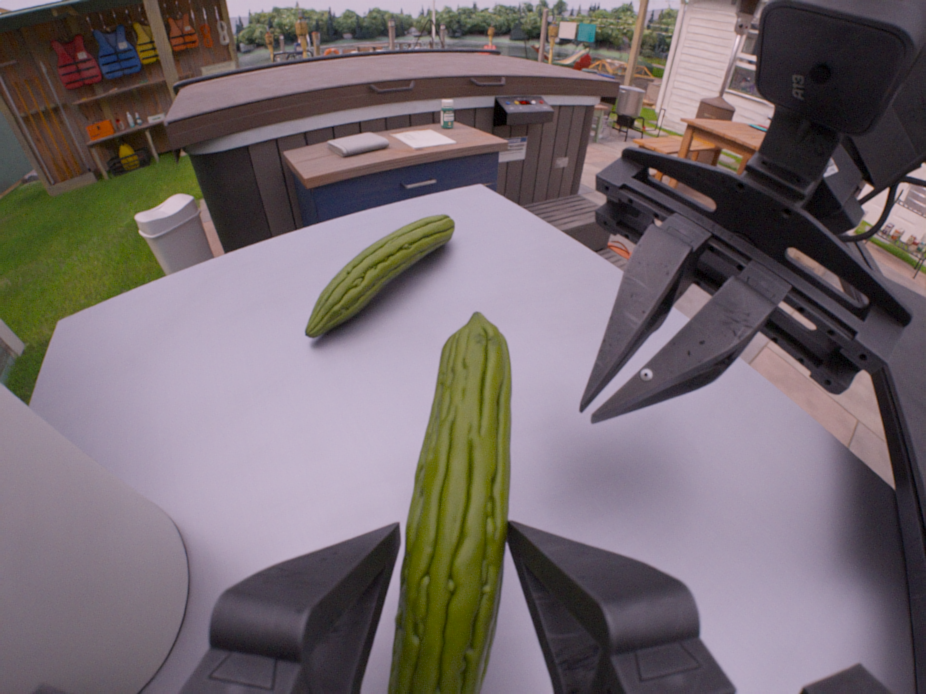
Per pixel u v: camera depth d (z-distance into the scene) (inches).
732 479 7.55
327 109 40.53
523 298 12.16
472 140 42.61
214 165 38.76
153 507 5.94
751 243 5.45
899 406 6.90
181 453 7.61
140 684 4.08
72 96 113.55
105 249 84.49
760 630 5.15
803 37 2.90
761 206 4.85
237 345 10.26
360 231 15.19
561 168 70.51
